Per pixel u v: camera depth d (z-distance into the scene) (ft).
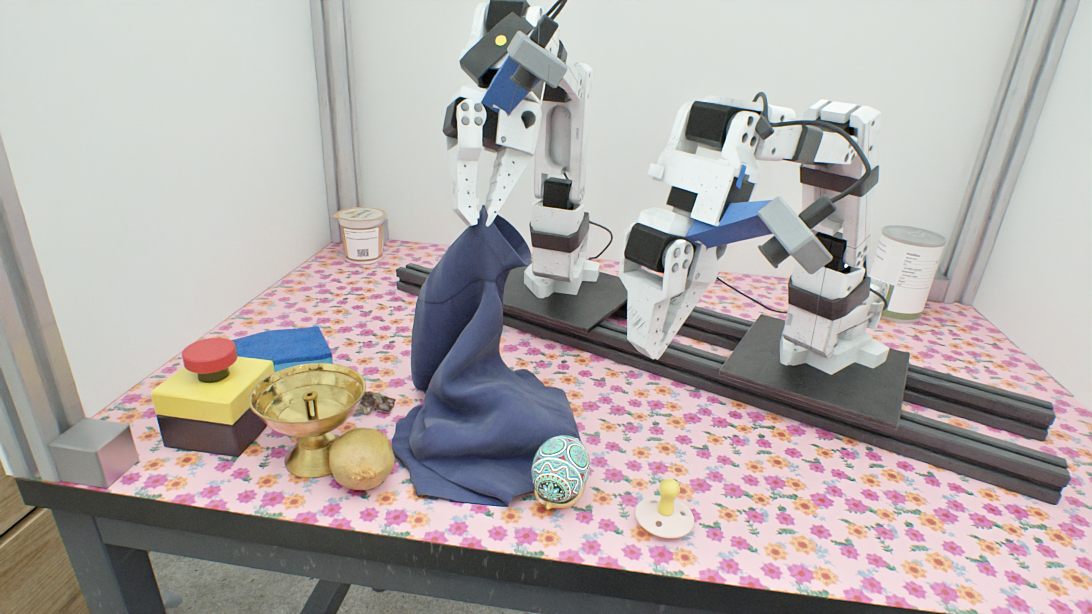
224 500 1.529
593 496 1.616
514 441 1.632
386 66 2.938
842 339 2.084
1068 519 1.620
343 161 3.021
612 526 1.524
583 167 2.203
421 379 1.895
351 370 1.706
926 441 1.783
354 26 2.882
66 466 1.524
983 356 2.446
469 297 1.752
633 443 1.828
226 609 4.012
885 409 1.839
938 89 2.667
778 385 1.933
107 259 1.792
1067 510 1.652
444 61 2.894
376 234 2.930
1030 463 1.667
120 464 1.572
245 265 2.481
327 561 1.573
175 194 2.044
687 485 1.673
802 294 1.888
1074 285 2.253
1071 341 2.239
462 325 1.815
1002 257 2.705
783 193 2.936
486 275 1.678
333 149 3.016
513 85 1.491
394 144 3.088
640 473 1.708
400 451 1.693
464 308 1.771
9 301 1.367
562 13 2.745
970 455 1.734
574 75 1.911
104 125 1.730
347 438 1.553
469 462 1.662
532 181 3.073
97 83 1.690
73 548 1.693
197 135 2.118
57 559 3.556
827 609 1.376
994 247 2.771
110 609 1.784
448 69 2.907
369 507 1.537
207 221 2.220
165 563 4.309
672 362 2.131
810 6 2.605
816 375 2.001
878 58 2.650
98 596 1.766
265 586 4.192
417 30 2.853
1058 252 2.355
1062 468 1.654
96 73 1.683
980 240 2.799
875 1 2.565
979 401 1.987
